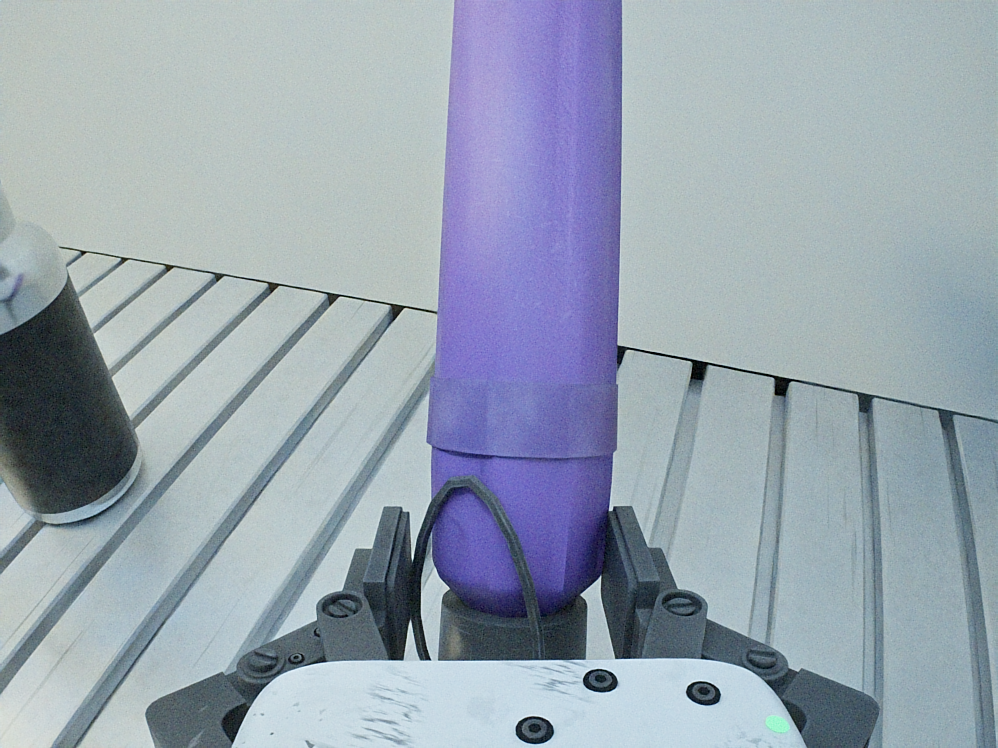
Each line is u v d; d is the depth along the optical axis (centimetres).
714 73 31.2
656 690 12.2
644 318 40.6
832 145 31.2
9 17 42.4
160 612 29.4
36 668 26.4
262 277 49.1
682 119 33.0
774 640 27.1
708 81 31.5
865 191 31.8
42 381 27.7
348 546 31.6
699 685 12.2
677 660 13.2
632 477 34.3
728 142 32.9
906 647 26.3
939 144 29.2
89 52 42.1
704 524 31.9
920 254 32.6
